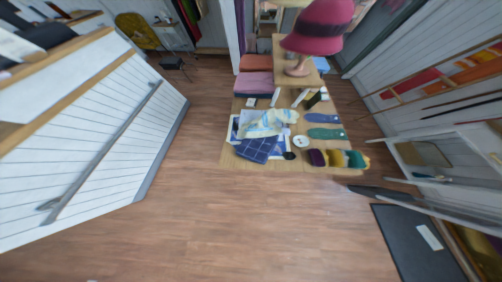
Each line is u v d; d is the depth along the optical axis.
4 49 0.437
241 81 0.697
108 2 1.797
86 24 1.475
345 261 0.849
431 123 1.067
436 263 0.842
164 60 1.609
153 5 1.806
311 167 0.515
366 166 0.442
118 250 0.876
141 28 2.096
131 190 0.946
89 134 0.678
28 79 0.478
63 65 0.561
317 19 0.285
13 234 0.480
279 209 1.017
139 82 0.942
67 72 0.574
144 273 0.814
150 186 1.112
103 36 0.696
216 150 1.312
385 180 1.148
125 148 0.876
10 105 0.447
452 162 0.940
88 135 0.674
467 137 0.721
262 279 0.801
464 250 0.859
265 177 1.159
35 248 0.880
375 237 0.920
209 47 2.353
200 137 1.402
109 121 0.767
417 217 0.986
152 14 1.924
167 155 1.279
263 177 1.159
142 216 0.987
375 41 1.468
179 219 0.977
